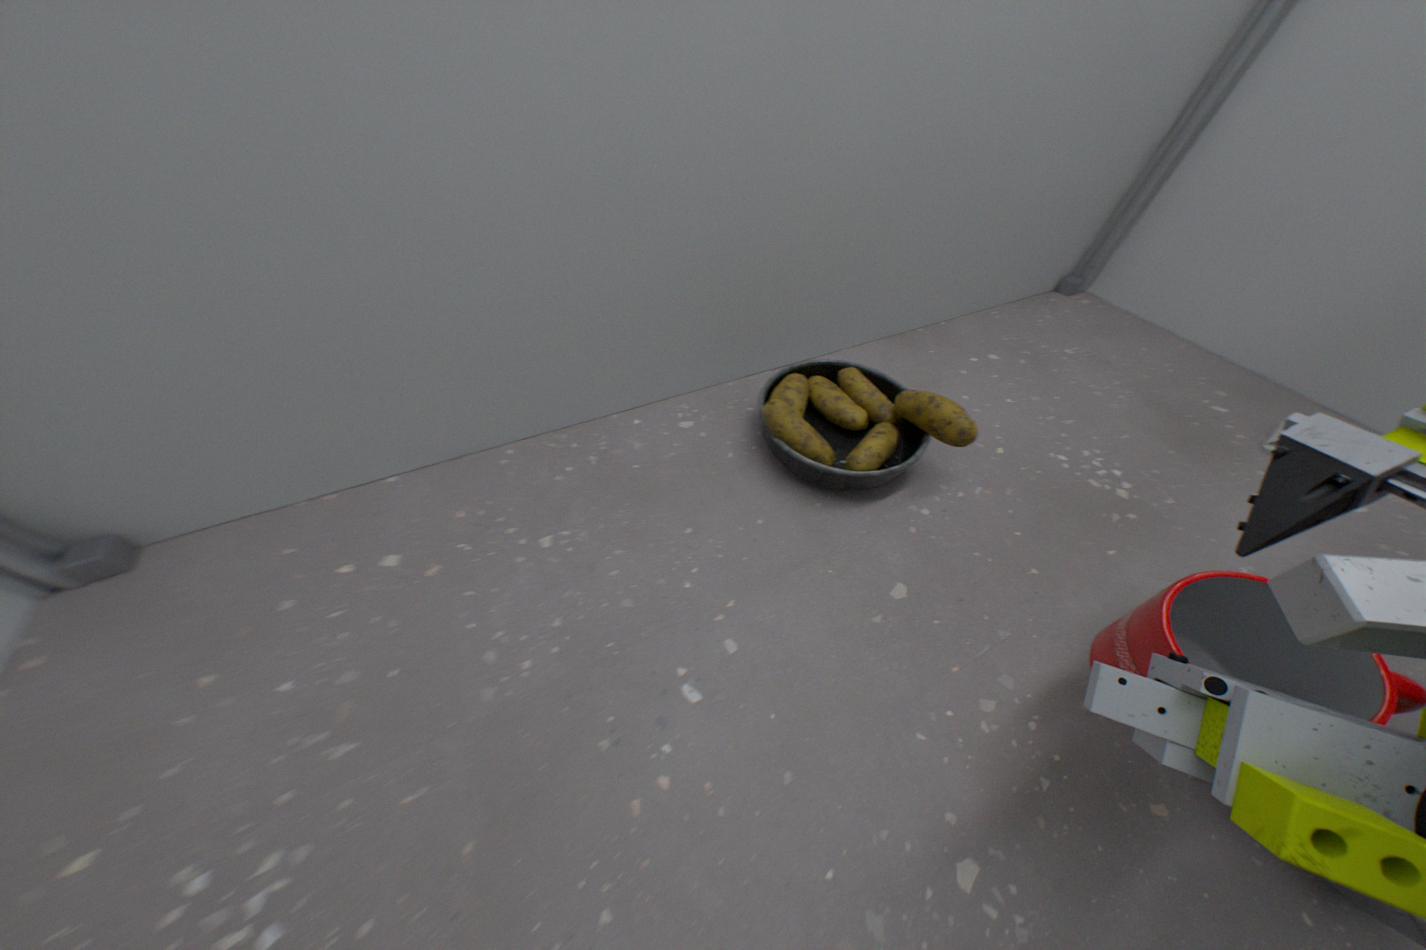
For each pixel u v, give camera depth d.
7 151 0.220
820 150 0.417
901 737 0.317
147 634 0.339
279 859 0.259
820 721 0.321
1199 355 0.691
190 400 0.328
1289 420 0.259
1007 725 0.325
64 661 0.324
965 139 0.485
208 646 0.335
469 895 0.252
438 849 0.265
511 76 0.284
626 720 0.315
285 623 0.350
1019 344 0.688
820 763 0.304
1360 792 0.132
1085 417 0.573
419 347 0.376
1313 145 0.555
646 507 0.443
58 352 0.278
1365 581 0.133
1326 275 0.577
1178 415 0.585
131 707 0.306
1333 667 0.210
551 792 0.286
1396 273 0.531
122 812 0.269
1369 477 0.222
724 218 0.421
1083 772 0.307
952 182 0.521
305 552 0.392
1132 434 0.555
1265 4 0.537
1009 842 0.280
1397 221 0.520
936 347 0.670
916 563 0.414
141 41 0.216
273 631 0.345
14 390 0.281
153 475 0.352
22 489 0.320
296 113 0.254
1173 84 0.576
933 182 0.507
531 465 0.473
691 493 0.457
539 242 0.361
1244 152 0.605
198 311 0.295
